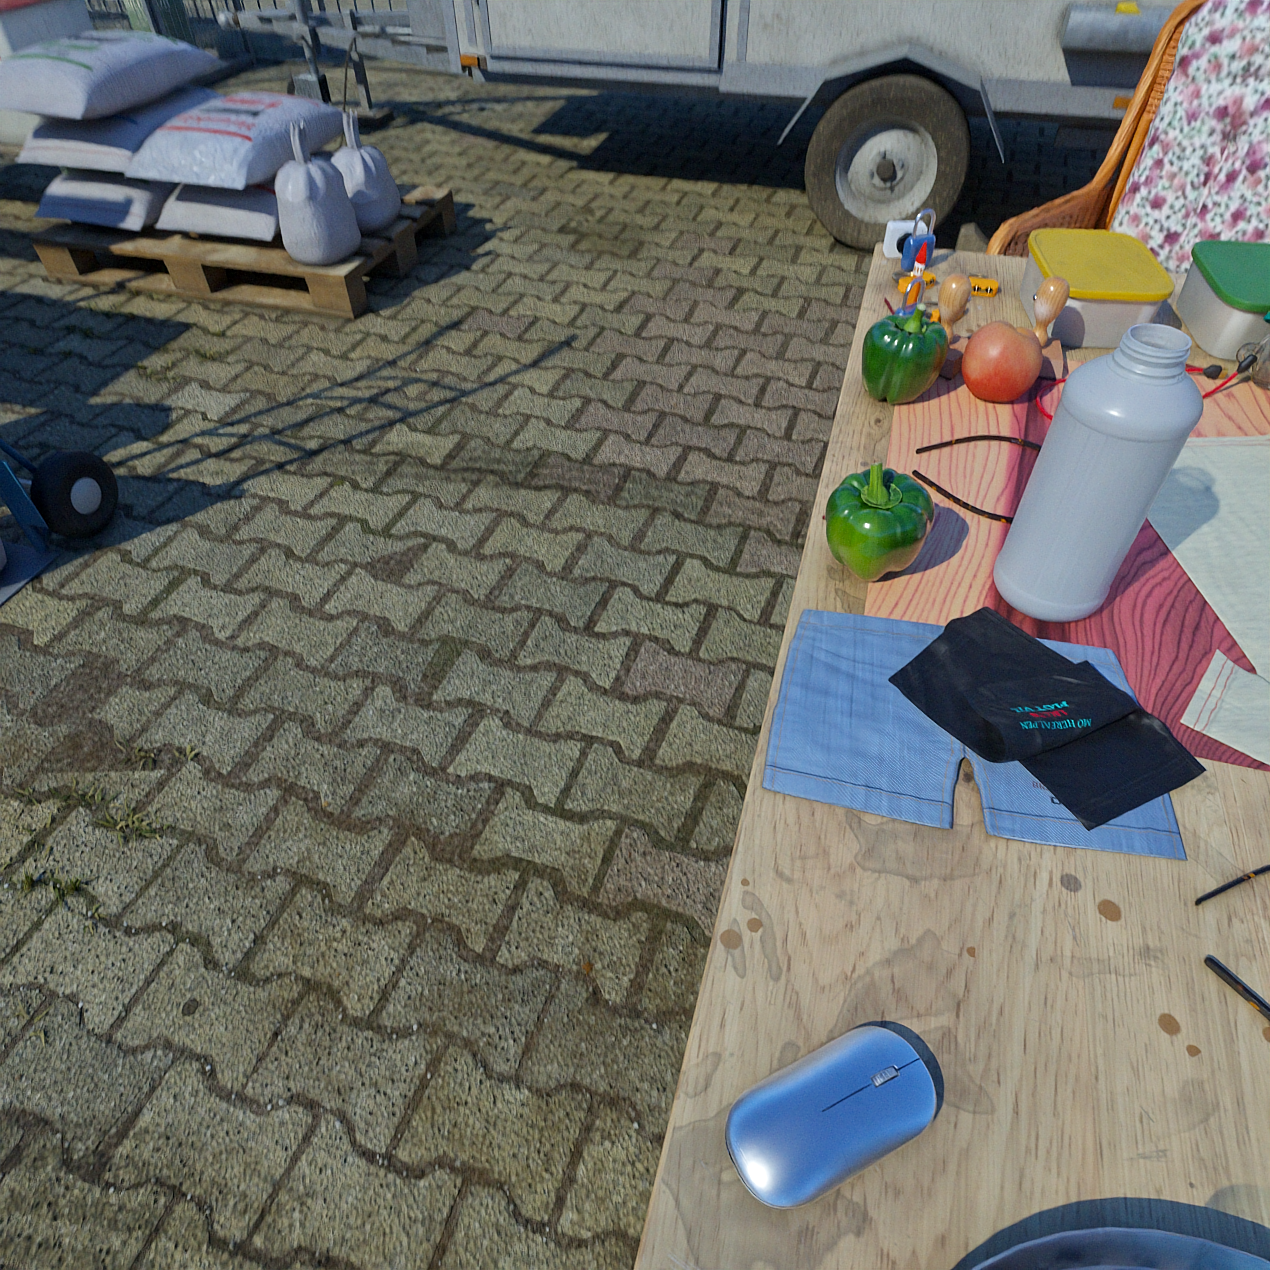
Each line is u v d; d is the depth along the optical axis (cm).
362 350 262.2
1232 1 153.7
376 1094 115.5
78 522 193.0
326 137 292.3
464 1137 111.8
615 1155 110.2
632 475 215.4
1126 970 48.8
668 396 242.0
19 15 283.7
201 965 128.3
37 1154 110.8
